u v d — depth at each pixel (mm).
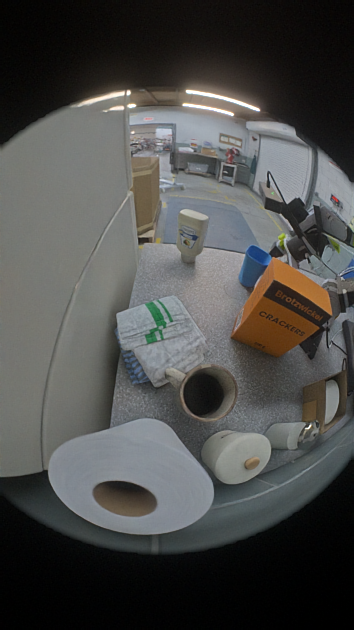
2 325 90
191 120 1949
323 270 1623
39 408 129
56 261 155
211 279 439
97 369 303
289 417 263
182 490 64
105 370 349
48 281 148
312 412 224
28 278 116
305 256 244
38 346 139
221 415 204
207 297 411
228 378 237
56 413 159
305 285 194
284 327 253
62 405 175
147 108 1404
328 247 1377
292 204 197
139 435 89
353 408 198
